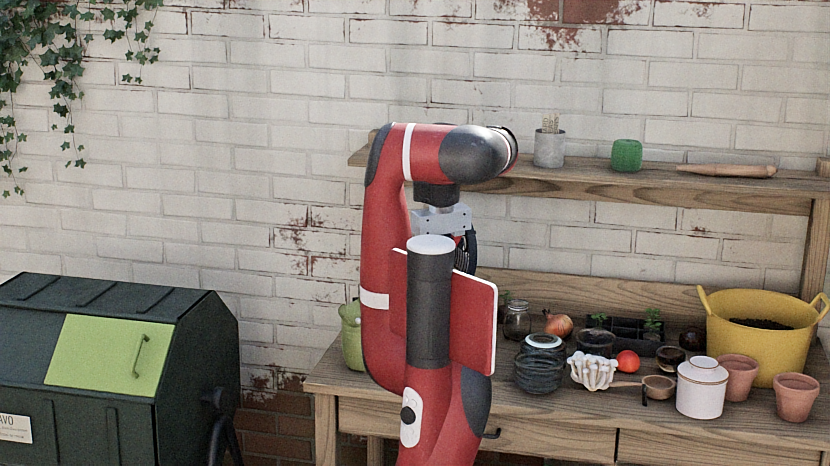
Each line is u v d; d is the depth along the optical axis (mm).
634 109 2601
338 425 2392
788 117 2526
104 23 2841
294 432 3094
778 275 2644
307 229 2893
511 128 2684
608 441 2255
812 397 2161
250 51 2775
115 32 2812
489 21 2617
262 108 2816
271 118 2819
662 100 2579
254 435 3126
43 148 2997
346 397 2364
